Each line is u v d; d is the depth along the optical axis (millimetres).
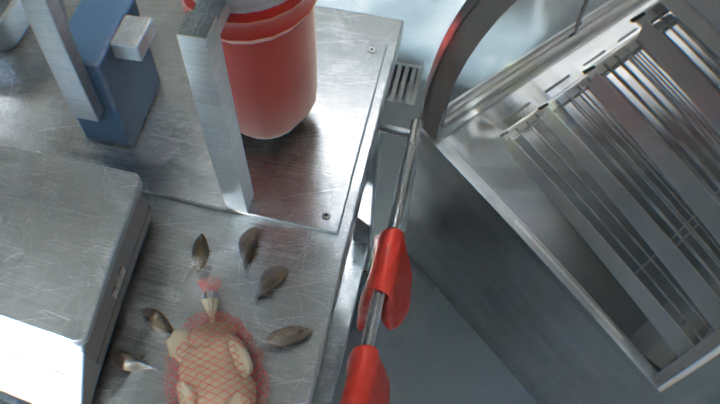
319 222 955
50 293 788
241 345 831
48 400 801
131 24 856
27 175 858
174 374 864
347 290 1666
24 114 1030
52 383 796
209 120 770
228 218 962
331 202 969
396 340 1822
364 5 2316
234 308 906
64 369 791
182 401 802
